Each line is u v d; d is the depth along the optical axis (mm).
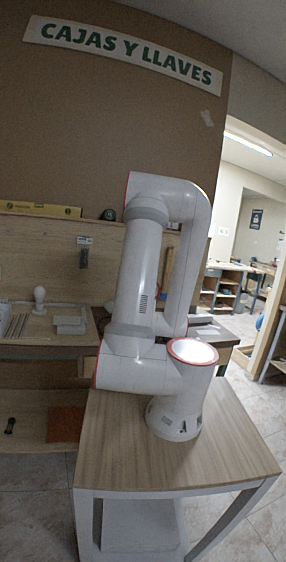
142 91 1126
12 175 1043
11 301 1078
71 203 1186
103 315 1185
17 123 973
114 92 1082
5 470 921
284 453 1261
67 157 1112
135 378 437
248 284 5774
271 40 993
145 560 556
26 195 1096
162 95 1166
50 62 921
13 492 818
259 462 408
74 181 1159
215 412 570
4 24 757
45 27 831
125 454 413
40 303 1015
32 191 1101
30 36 825
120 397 588
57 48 905
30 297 1147
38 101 973
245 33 1000
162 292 1356
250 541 704
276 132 1483
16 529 645
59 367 1412
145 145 1225
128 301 482
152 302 508
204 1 819
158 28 1020
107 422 493
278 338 1978
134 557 564
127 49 1009
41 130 1026
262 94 1361
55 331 900
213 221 4084
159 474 375
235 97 1306
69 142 1092
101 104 1082
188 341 525
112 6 897
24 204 1049
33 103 968
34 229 1069
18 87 913
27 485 880
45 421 1142
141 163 1248
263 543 684
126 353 445
